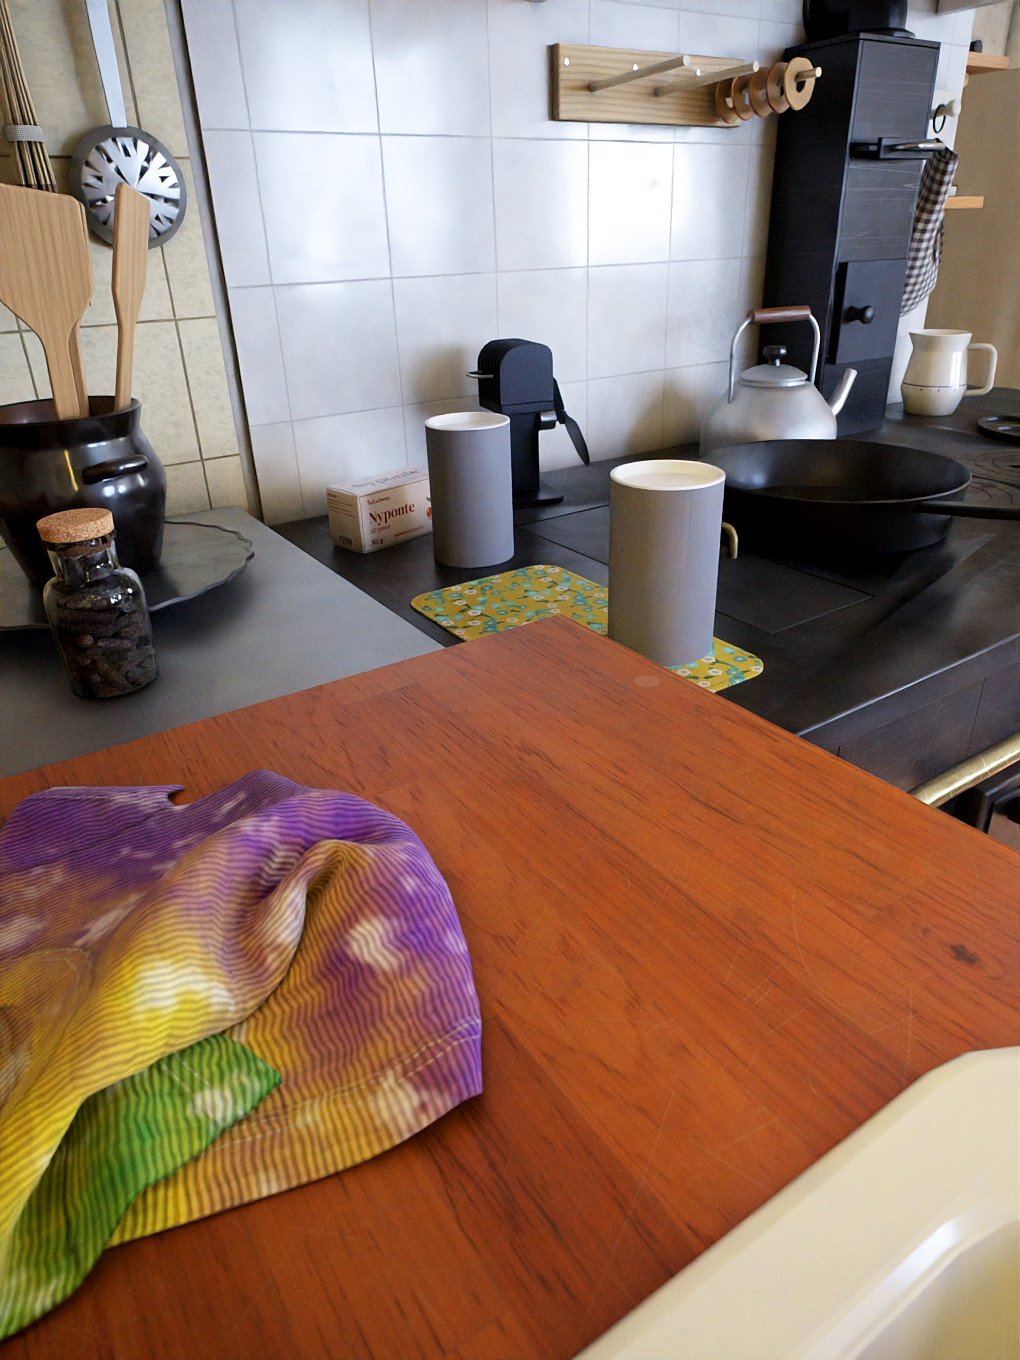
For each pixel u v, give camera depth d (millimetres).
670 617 687
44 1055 240
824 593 841
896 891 334
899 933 314
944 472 1039
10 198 575
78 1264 215
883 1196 221
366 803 350
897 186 1310
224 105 911
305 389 1061
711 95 1211
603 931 319
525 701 477
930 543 944
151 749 443
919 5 1382
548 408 1096
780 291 1382
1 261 593
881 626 769
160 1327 207
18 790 413
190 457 1016
